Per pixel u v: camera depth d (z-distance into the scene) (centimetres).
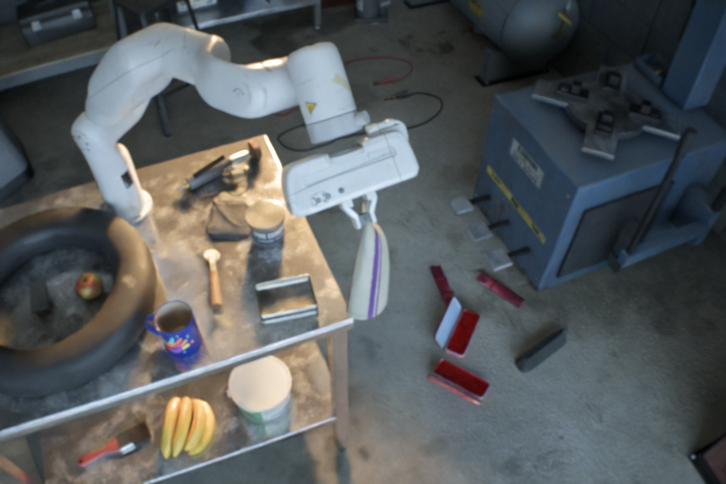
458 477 190.8
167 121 290.9
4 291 136.2
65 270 140.3
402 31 358.2
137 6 255.1
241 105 83.9
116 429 169.6
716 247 252.0
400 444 198.2
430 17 369.3
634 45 270.5
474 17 308.5
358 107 310.5
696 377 212.0
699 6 193.3
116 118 122.6
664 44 252.7
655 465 191.3
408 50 344.8
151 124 302.8
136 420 171.5
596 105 208.4
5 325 130.2
